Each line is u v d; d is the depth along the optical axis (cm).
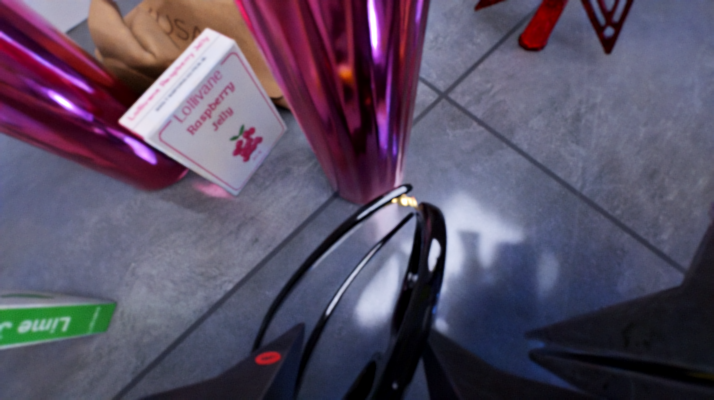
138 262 21.9
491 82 25.0
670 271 19.3
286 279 20.8
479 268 20.2
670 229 20.2
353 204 22.3
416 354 9.8
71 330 18.0
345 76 8.9
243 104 19.0
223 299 20.6
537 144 22.9
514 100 24.3
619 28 21.7
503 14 27.4
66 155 17.3
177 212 23.0
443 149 23.3
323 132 12.3
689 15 26.0
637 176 21.6
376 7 7.0
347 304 20.0
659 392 6.5
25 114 14.1
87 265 22.1
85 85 15.5
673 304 6.4
